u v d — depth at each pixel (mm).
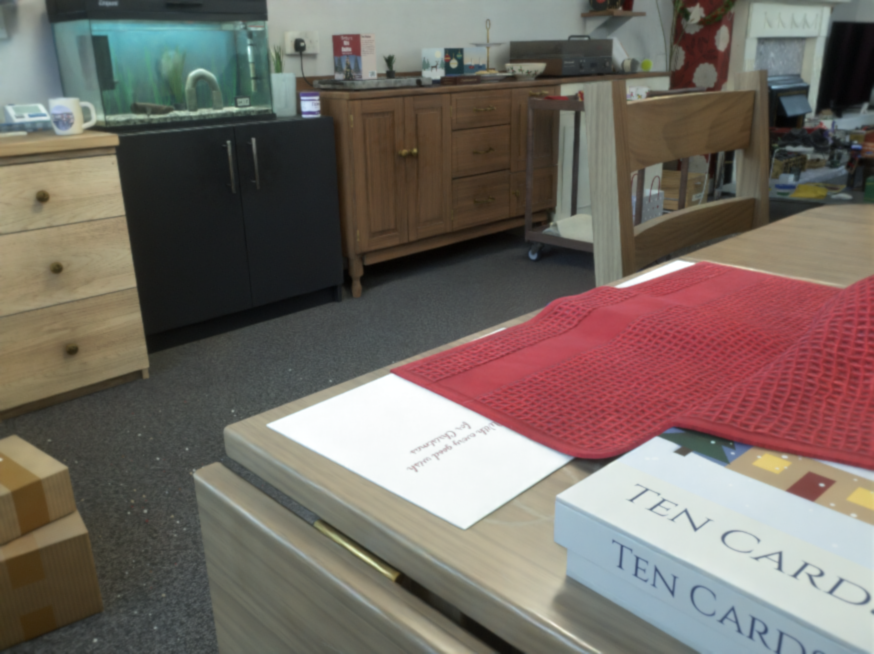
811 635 225
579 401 443
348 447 402
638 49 4785
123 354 2300
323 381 2341
